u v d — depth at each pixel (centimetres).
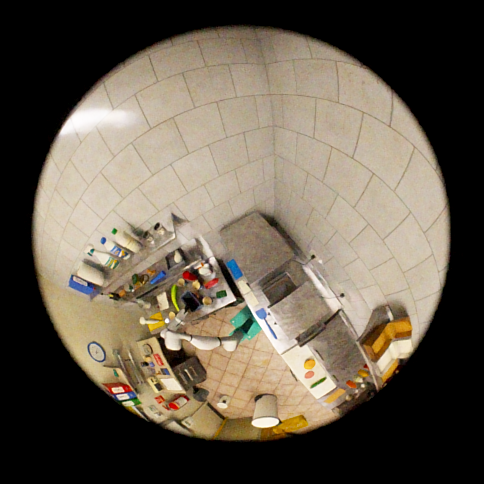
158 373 67.7
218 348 148.3
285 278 104.4
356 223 44.2
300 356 69.0
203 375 108.1
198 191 68.8
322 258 85.2
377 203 29.2
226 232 95.1
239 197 88.9
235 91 33.5
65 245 24.9
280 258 77.8
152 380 54.7
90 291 47.3
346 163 34.5
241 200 92.1
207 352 145.2
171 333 46.6
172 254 89.8
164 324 101.7
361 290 52.3
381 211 28.6
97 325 53.1
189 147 47.6
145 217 60.4
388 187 21.6
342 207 48.7
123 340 76.8
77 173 17.8
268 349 137.7
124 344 73.2
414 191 10.7
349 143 27.6
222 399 78.2
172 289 117.4
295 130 46.3
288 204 94.5
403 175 13.1
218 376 117.6
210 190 72.6
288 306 72.4
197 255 87.2
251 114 46.4
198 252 88.3
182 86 22.9
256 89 34.8
